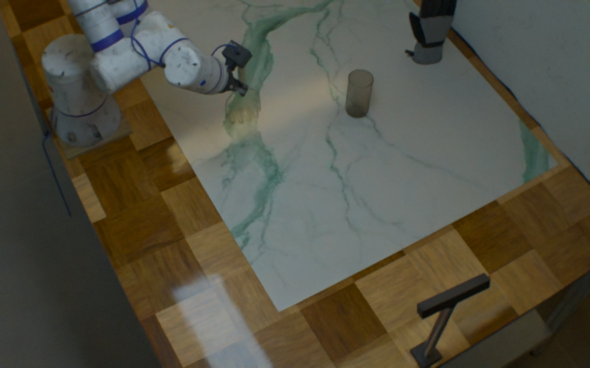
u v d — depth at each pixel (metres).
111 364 2.703
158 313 1.911
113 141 2.208
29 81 2.336
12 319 2.788
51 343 2.740
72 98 2.033
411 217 2.076
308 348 1.865
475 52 2.663
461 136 2.234
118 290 2.871
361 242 2.031
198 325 1.895
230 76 2.010
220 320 1.904
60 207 3.072
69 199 3.094
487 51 2.360
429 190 2.126
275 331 1.889
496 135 2.238
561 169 2.176
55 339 2.750
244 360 1.845
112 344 2.747
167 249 2.014
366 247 2.023
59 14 2.505
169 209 2.082
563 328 2.796
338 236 2.041
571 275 1.980
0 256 2.938
